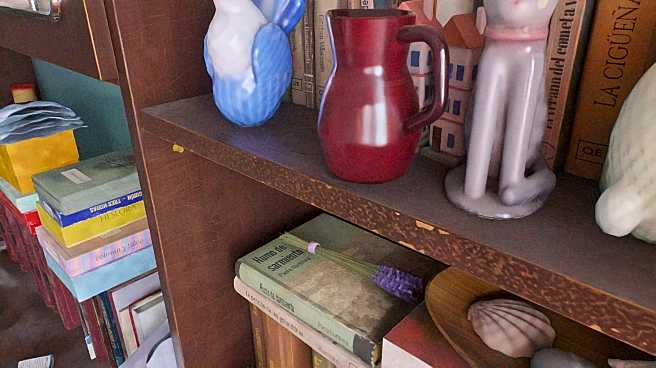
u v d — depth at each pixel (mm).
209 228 549
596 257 213
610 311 192
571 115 295
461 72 285
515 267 216
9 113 901
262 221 608
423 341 393
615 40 255
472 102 255
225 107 370
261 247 564
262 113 377
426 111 253
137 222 877
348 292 485
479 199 250
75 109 1395
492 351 374
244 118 375
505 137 239
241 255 598
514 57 225
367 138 266
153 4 430
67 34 451
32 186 996
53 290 1085
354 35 252
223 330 612
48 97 1541
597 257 213
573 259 212
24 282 1307
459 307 419
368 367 430
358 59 259
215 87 370
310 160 323
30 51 548
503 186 244
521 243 225
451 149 309
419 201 266
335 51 268
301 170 308
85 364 1034
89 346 1033
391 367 402
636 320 186
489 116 237
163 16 439
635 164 199
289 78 387
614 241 225
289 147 347
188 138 394
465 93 289
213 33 346
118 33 416
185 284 546
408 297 477
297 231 595
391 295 480
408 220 253
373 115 263
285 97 455
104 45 424
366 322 445
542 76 235
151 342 728
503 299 421
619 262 209
